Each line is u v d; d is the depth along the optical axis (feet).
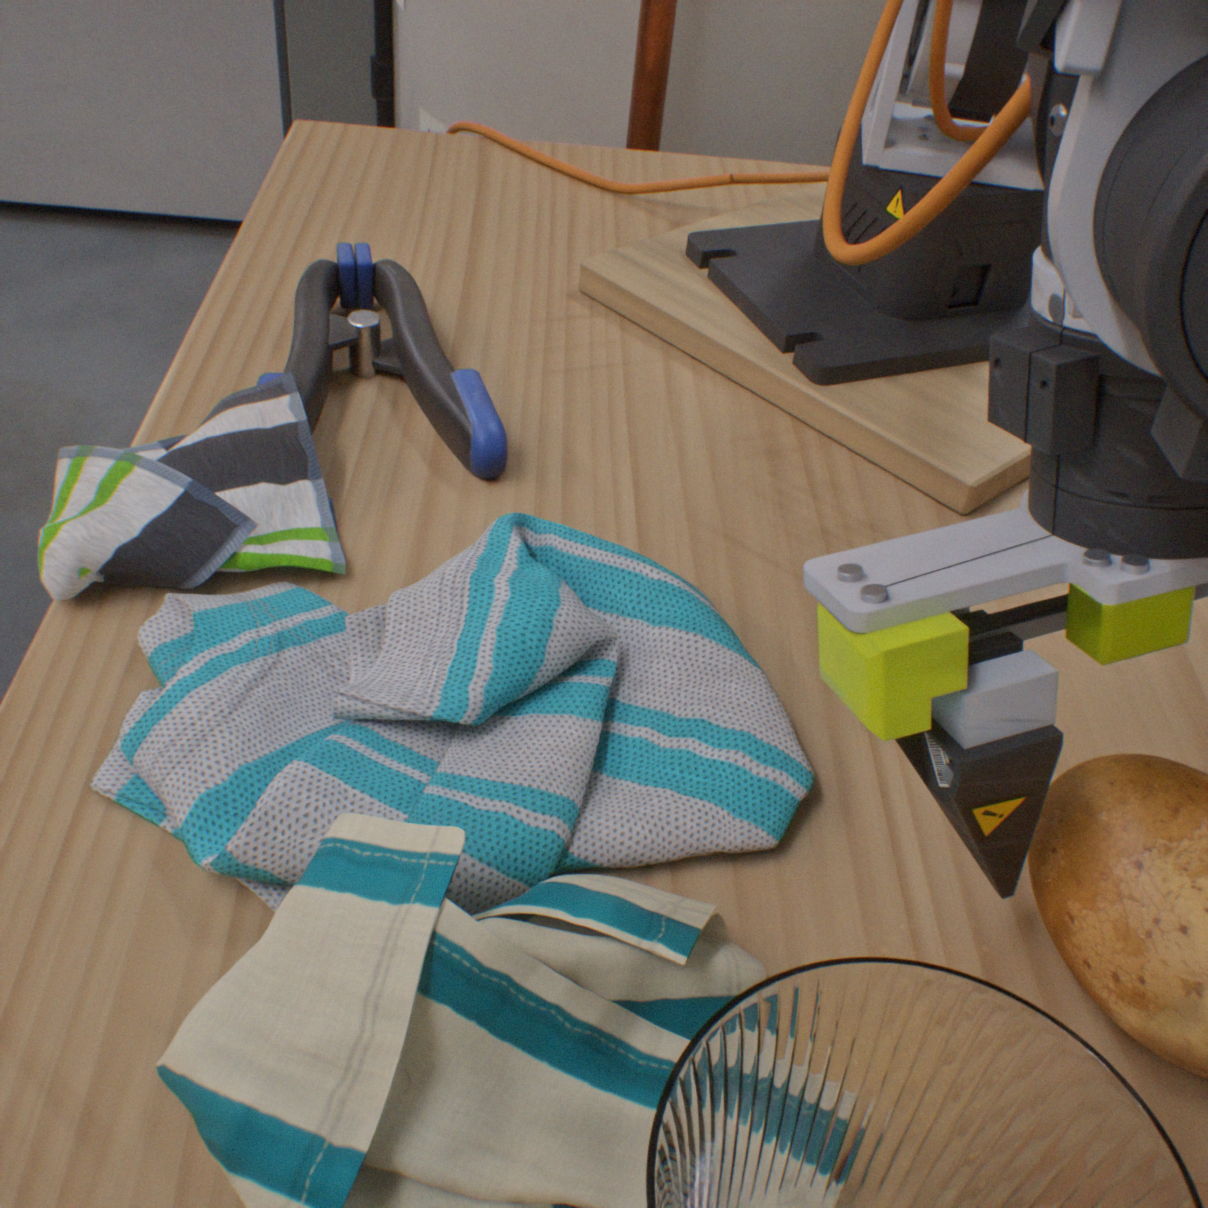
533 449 1.643
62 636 1.308
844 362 1.719
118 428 6.542
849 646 0.897
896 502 1.628
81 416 6.592
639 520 1.549
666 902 1.045
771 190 2.350
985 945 1.124
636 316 1.902
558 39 2.797
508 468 1.606
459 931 0.929
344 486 1.546
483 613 1.246
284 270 1.945
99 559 1.313
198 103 7.651
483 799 1.104
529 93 2.905
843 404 1.693
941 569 0.919
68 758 1.188
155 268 7.853
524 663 1.212
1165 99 0.673
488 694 1.184
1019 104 0.902
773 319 1.793
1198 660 1.446
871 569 0.931
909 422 1.674
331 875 0.996
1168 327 0.609
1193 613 1.510
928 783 1.029
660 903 1.037
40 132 7.762
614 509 1.561
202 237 8.220
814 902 1.142
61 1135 0.924
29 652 1.289
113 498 1.359
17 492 6.072
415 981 0.911
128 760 1.179
